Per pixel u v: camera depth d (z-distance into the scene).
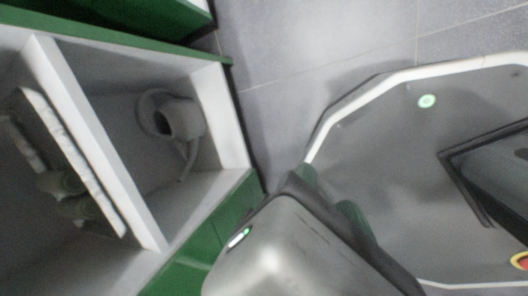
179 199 0.540
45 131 0.302
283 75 0.582
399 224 0.367
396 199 0.349
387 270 0.076
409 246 0.378
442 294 0.674
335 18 0.473
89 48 0.277
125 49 0.311
